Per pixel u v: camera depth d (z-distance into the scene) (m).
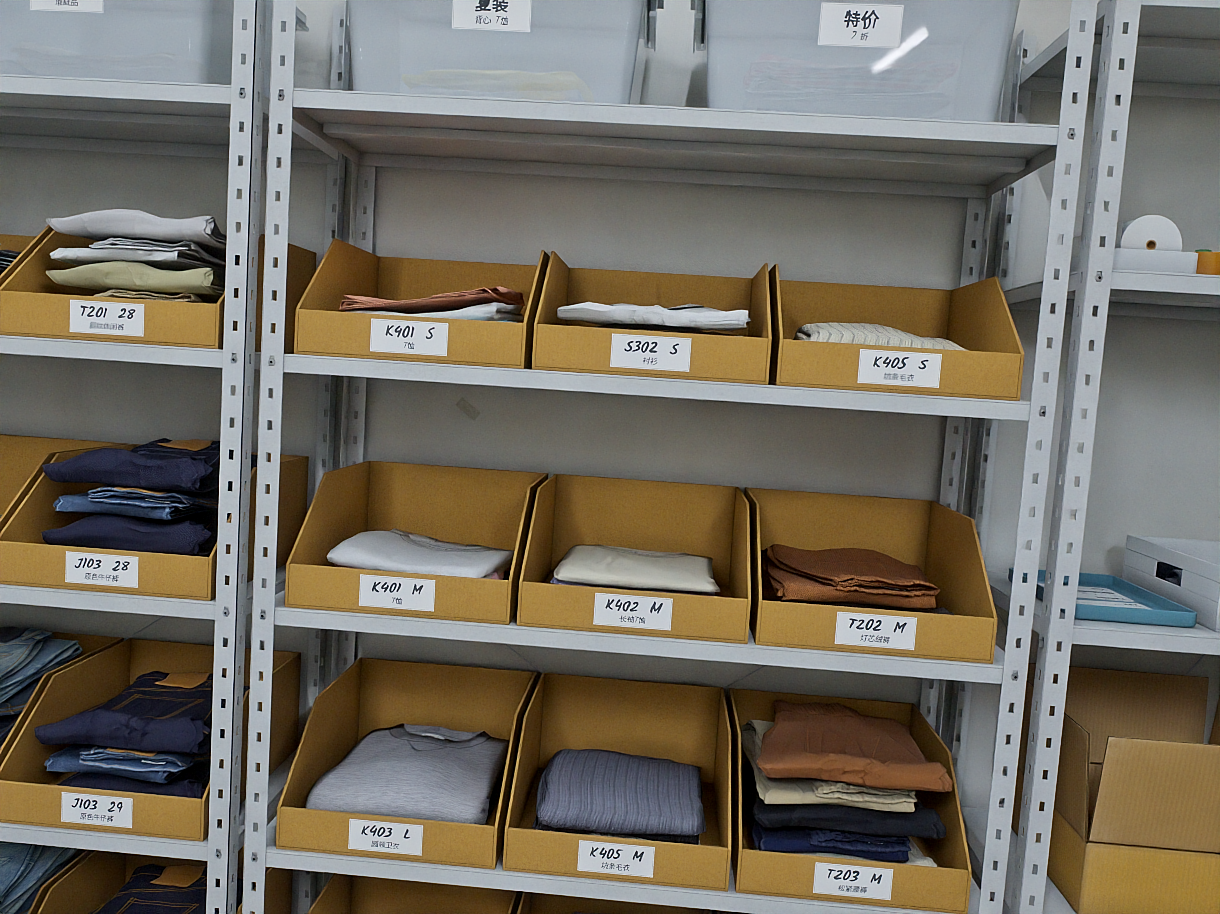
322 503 1.706
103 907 1.886
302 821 1.605
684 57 1.890
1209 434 1.885
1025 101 1.837
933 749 1.773
